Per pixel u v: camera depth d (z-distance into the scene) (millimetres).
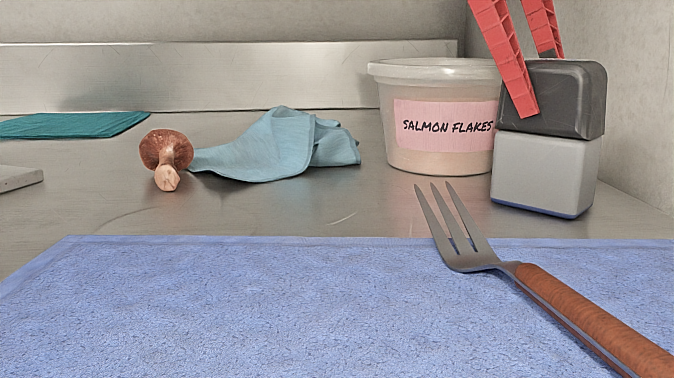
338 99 698
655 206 340
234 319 186
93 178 381
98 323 184
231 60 672
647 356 138
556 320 170
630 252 239
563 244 249
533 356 164
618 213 302
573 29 434
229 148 416
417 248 245
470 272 220
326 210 311
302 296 202
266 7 683
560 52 314
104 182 371
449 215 245
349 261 232
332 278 216
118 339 174
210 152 412
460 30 713
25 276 219
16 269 236
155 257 236
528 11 313
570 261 231
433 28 709
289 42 672
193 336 176
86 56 655
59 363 162
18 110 667
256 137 426
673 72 320
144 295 203
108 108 676
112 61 660
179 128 575
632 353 141
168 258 235
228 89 682
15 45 645
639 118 353
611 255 236
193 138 521
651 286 208
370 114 661
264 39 694
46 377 155
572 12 435
